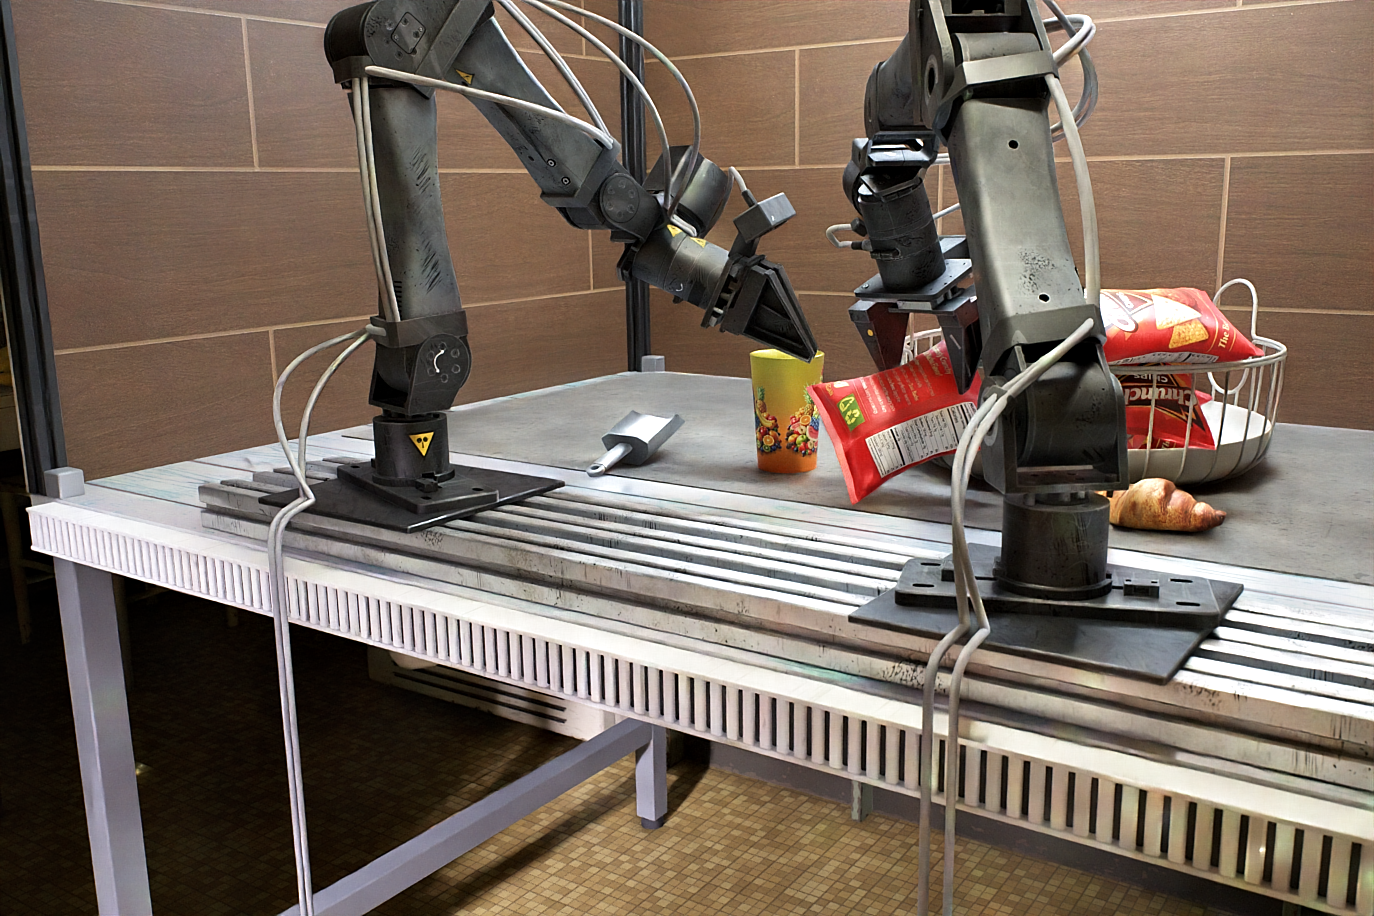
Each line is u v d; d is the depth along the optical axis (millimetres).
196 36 1426
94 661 1352
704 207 1238
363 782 2497
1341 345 1544
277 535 995
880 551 929
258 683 3015
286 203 1550
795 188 1936
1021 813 699
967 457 708
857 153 1218
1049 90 863
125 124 1368
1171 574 803
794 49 1894
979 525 1131
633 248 1201
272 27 1506
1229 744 665
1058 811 682
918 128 1098
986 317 814
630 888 2101
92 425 1375
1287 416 1594
